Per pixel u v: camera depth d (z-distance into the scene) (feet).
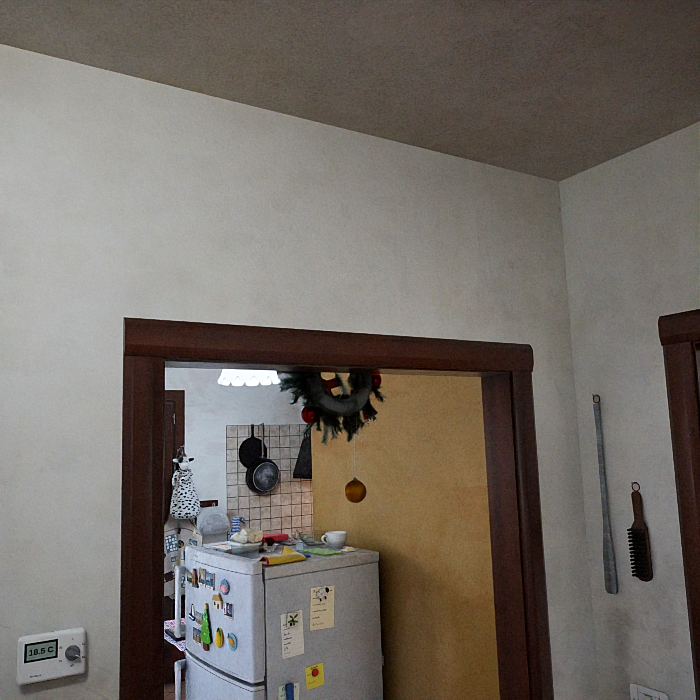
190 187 5.262
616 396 6.796
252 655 7.759
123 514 4.669
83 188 4.839
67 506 4.515
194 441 19.513
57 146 4.784
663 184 6.462
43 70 4.802
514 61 5.102
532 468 6.685
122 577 4.614
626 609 6.599
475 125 6.119
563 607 6.731
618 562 6.696
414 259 6.324
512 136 6.366
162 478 4.832
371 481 9.544
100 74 5.011
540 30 4.724
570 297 7.331
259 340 5.339
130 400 4.773
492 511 6.867
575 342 7.250
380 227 6.167
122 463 4.718
